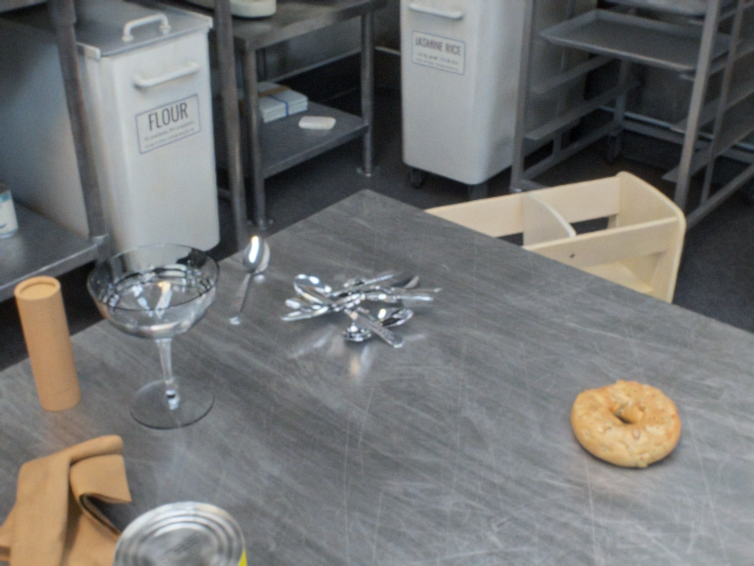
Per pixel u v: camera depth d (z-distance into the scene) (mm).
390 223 1138
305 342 927
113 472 715
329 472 771
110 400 850
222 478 765
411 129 3030
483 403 847
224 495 749
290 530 717
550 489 755
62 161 2457
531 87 3029
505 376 881
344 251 1080
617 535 713
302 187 3206
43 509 686
